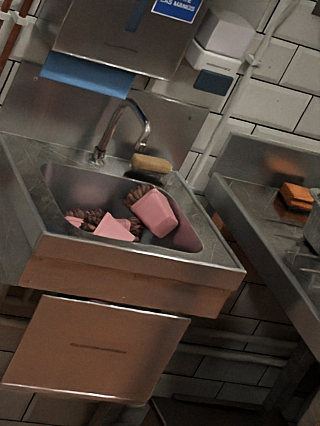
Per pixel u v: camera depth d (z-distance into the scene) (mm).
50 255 2285
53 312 2371
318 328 2367
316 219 2651
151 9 2388
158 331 2484
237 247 2964
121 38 2402
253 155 2802
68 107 2581
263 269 2555
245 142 2775
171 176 2728
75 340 2428
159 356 2524
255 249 2593
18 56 2496
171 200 2632
